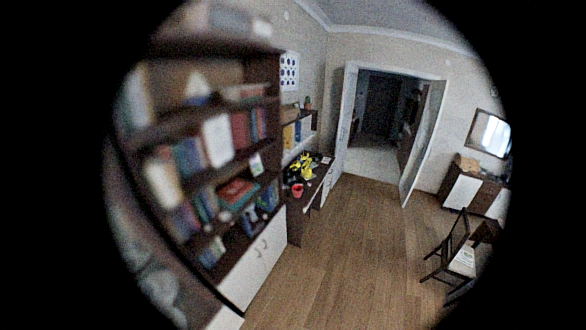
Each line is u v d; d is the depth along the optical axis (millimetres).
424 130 2188
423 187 2860
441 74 1893
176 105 655
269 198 1277
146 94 394
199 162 730
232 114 878
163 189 466
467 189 2068
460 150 2251
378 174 3476
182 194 576
